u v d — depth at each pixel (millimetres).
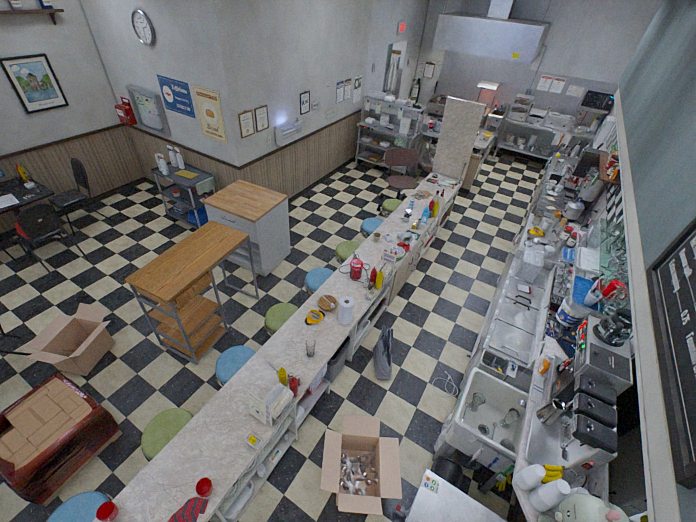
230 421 2200
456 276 4545
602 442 1502
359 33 5487
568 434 1813
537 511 1670
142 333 3554
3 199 3983
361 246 3696
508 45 6101
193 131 4457
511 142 7543
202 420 2194
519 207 6068
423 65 7939
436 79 7955
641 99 3129
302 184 5796
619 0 5755
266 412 2111
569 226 3705
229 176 4563
